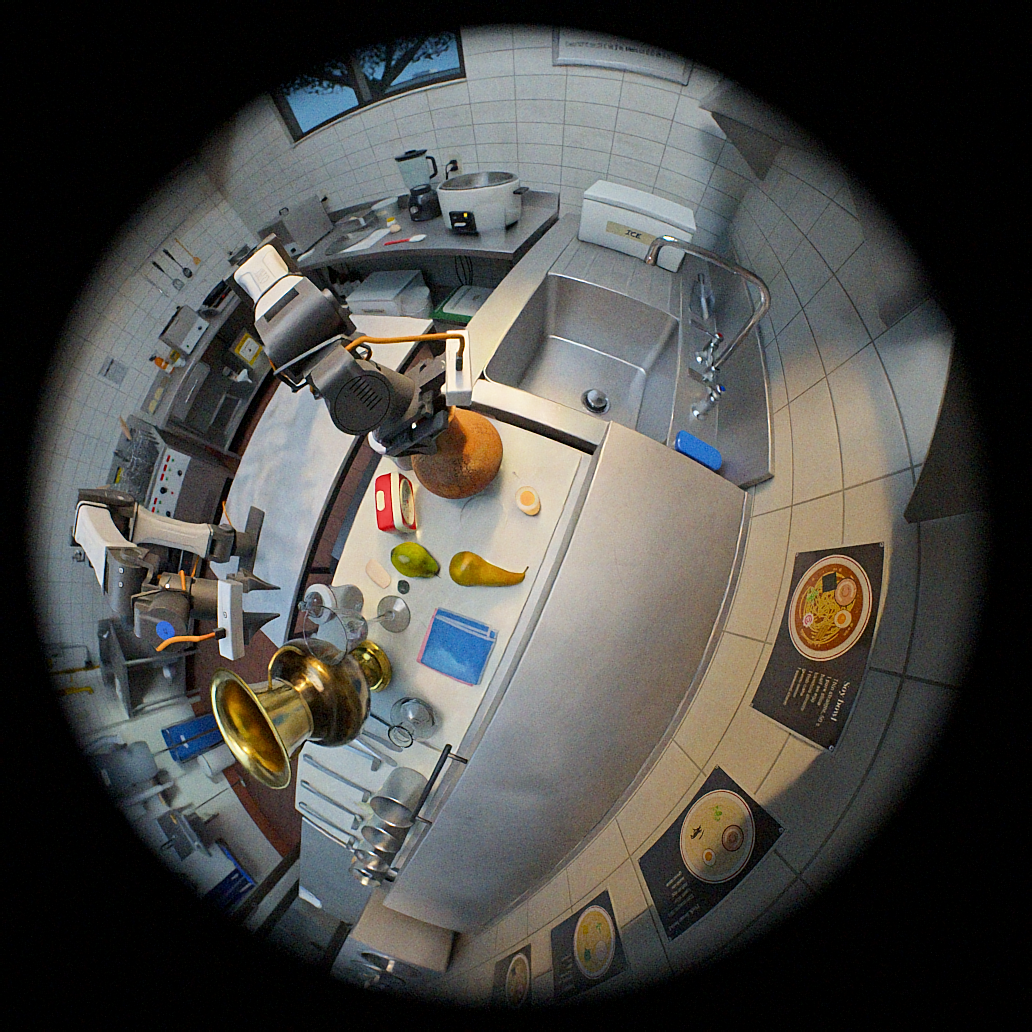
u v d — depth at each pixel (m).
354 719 0.288
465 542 0.527
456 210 0.601
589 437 0.549
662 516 0.375
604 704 0.335
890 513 0.097
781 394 0.315
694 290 0.610
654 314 0.641
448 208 0.599
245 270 0.143
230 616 0.189
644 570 0.365
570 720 0.334
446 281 1.462
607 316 0.741
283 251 0.174
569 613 0.361
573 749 0.324
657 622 0.351
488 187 0.507
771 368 0.345
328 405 0.178
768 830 0.074
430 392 0.281
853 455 0.155
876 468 0.119
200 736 0.860
